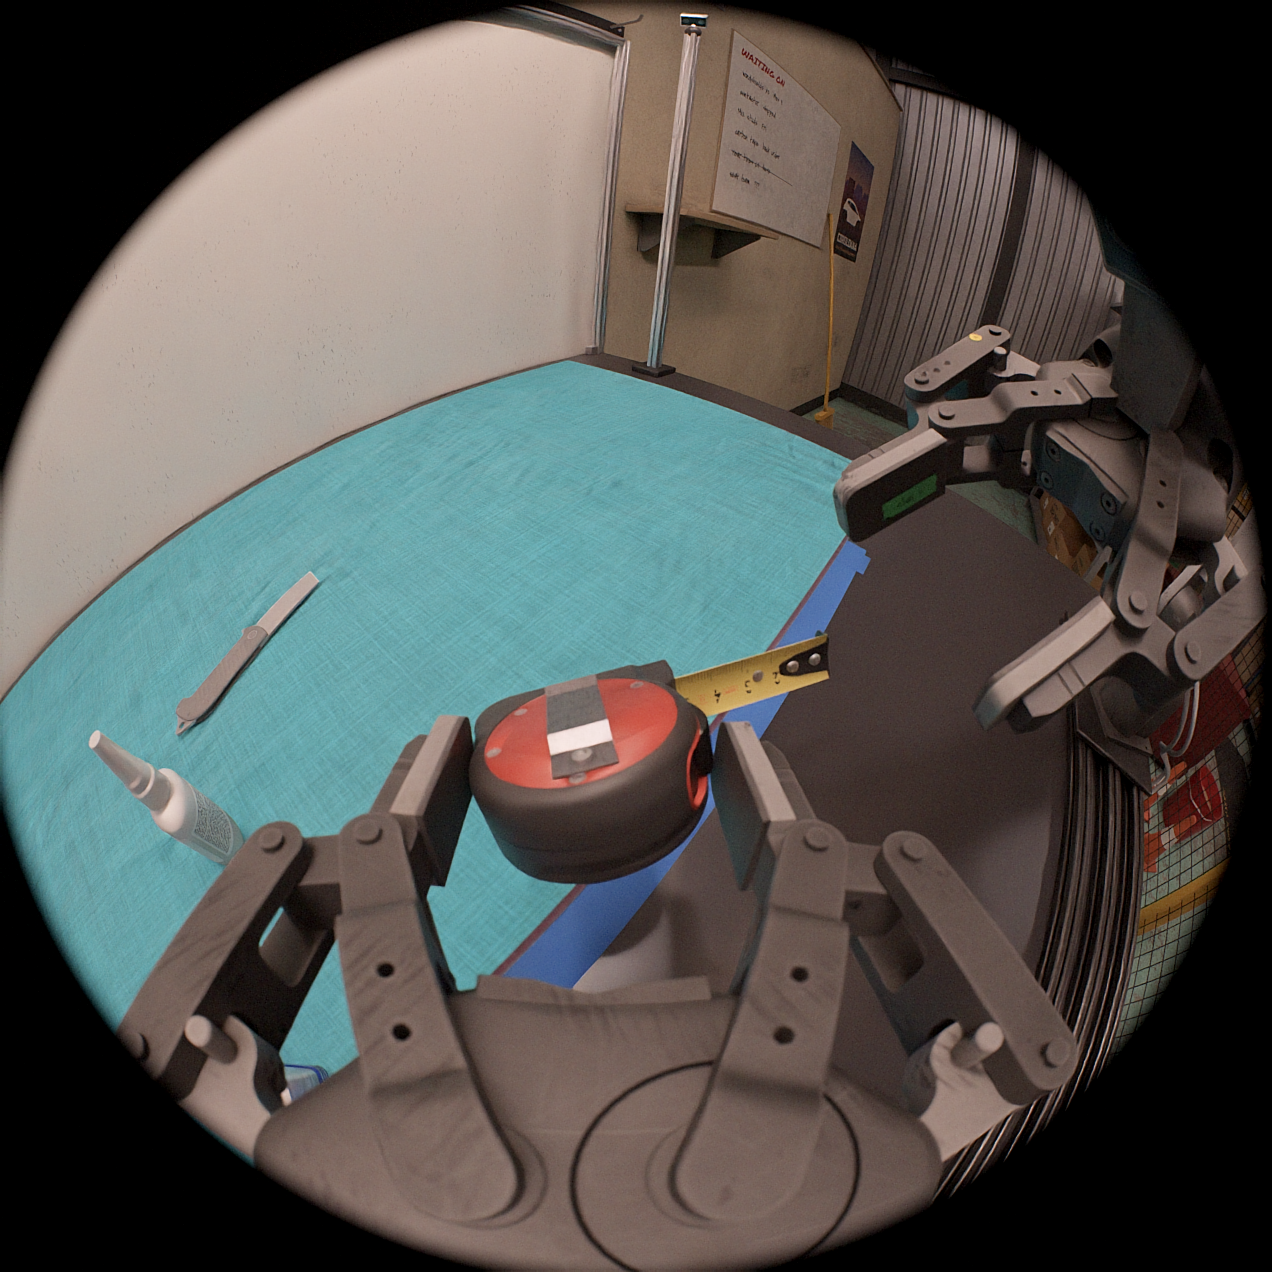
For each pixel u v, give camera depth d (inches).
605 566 15.06
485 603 13.56
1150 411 2.22
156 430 12.26
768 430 24.54
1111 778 9.56
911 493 4.45
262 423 17.20
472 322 23.84
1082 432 3.05
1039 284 66.90
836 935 1.98
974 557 18.43
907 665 13.33
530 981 1.98
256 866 2.19
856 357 123.03
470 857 8.74
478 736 4.52
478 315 23.81
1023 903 8.00
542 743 4.15
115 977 4.17
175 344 10.76
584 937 7.92
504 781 3.68
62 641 10.28
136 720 9.14
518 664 12.18
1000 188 53.82
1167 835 29.93
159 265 7.54
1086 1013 4.83
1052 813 9.73
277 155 8.08
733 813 3.86
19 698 7.77
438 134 13.01
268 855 2.31
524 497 17.52
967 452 4.50
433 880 3.29
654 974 7.51
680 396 26.92
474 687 11.57
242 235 10.04
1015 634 15.01
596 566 15.02
